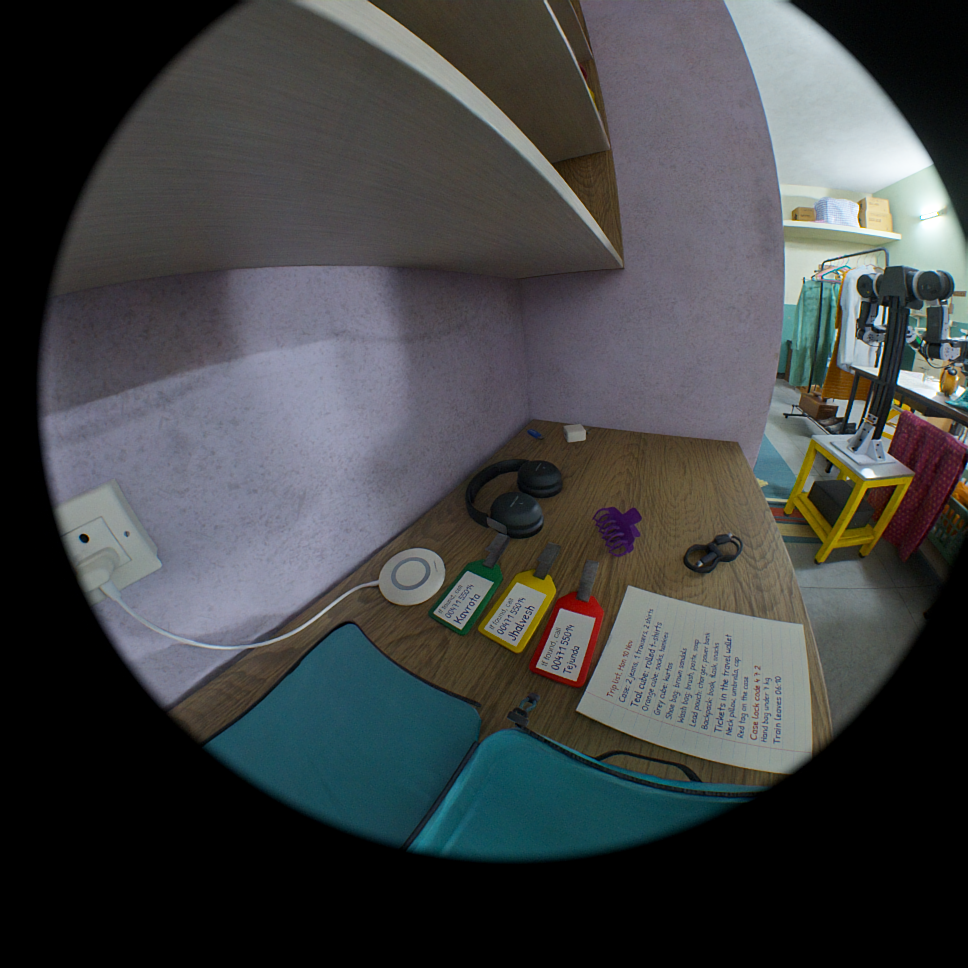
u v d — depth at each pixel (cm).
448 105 6.7
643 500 38.4
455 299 45.8
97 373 7.0
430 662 17.7
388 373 34.9
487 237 25.8
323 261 23.1
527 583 26.7
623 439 58.8
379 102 5.8
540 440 62.8
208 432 15.7
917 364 103.1
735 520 29.6
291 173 8.0
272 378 21.3
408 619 22.2
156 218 5.5
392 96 5.6
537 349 69.7
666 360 54.4
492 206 17.5
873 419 52.4
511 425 67.9
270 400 21.2
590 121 33.7
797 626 13.0
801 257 232.1
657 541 30.0
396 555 30.4
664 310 51.5
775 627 14.1
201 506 14.4
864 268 82.7
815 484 76.9
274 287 20.3
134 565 6.9
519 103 29.3
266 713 8.2
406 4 10.5
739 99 26.9
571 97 27.8
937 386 41.6
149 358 10.8
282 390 22.4
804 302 155.5
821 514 69.1
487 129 8.5
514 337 66.0
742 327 43.8
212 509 15.3
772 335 40.8
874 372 73.0
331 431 27.8
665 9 22.6
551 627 21.0
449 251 29.9
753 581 20.1
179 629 9.2
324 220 14.1
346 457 29.6
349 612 22.0
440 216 18.3
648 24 26.5
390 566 28.5
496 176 12.9
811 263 226.2
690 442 53.0
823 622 39.9
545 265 46.3
